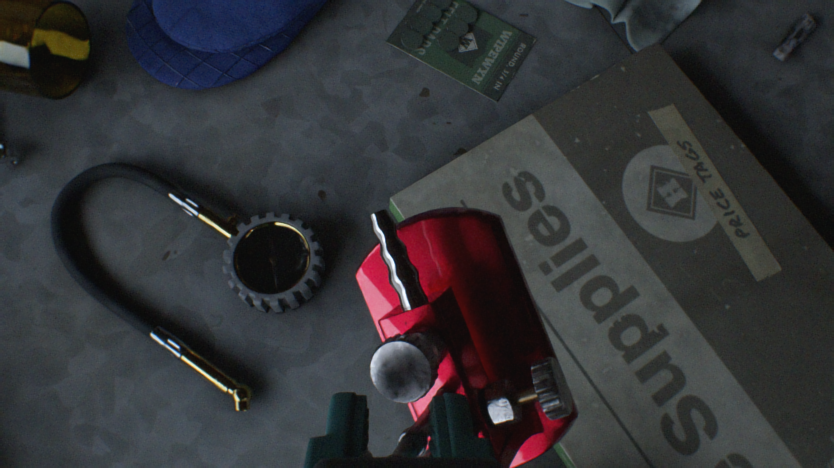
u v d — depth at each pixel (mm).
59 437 477
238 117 566
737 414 487
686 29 628
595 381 487
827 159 595
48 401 484
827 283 525
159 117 561
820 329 512
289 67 585
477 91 589
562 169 539
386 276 294
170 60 562
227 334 509
